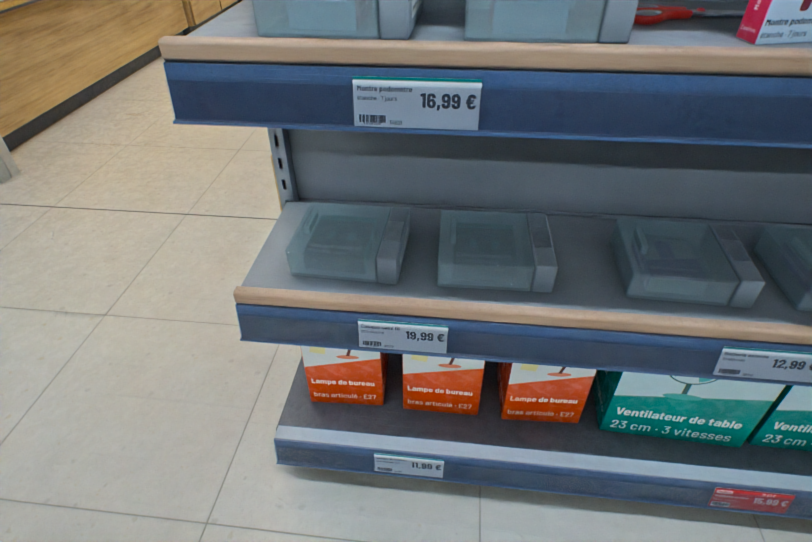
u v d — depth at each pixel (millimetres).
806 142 573
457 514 1132
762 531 1095
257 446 1269
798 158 948
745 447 1085
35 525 1125
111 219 2081
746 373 812
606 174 1013
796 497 1017
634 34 641
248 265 1835
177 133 2729
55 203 2185
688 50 543
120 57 3290
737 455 1071
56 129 2789
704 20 690
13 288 1752
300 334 883
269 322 877
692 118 576
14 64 2518
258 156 2506
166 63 613
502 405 1136
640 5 720
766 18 580
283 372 1451
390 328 850
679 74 559
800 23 589
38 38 2649
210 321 1615
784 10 577
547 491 1085
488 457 1074
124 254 1895
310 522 1122
